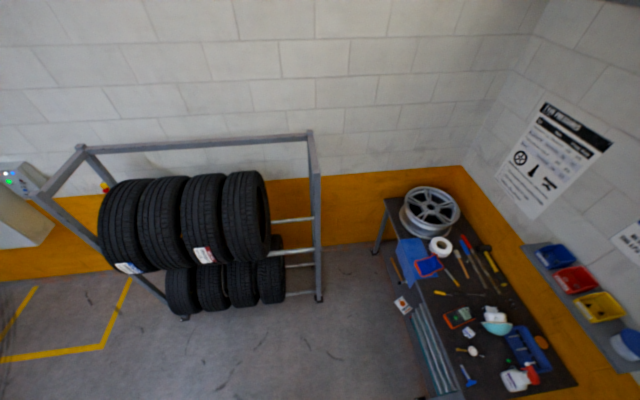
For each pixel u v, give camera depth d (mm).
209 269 1988
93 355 2169
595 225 1221
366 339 2284
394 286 2440
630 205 1085
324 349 2224
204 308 2023
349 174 2082
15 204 1765
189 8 1160
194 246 1424
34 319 2365
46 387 2012
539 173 1479
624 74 1066
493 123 1789
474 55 1500
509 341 1463
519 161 1605
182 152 1713
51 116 1426
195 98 1461
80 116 1447
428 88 1615
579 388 1363
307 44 1335
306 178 2049
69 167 1294
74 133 1515
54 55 1221
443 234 1999
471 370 1386
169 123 1550
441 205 2034
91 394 1986
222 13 1190
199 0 1145
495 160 1801
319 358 2176
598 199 1199
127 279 2651
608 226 1169
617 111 1100
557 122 1353
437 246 1882
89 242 1398
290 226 2498
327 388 2032
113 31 1184
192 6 1157
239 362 2148
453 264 1839
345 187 2191
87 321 2359
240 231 1427
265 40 1296
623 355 1041
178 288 1942
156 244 1385
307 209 2340
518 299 1665
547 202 1447
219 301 2002
